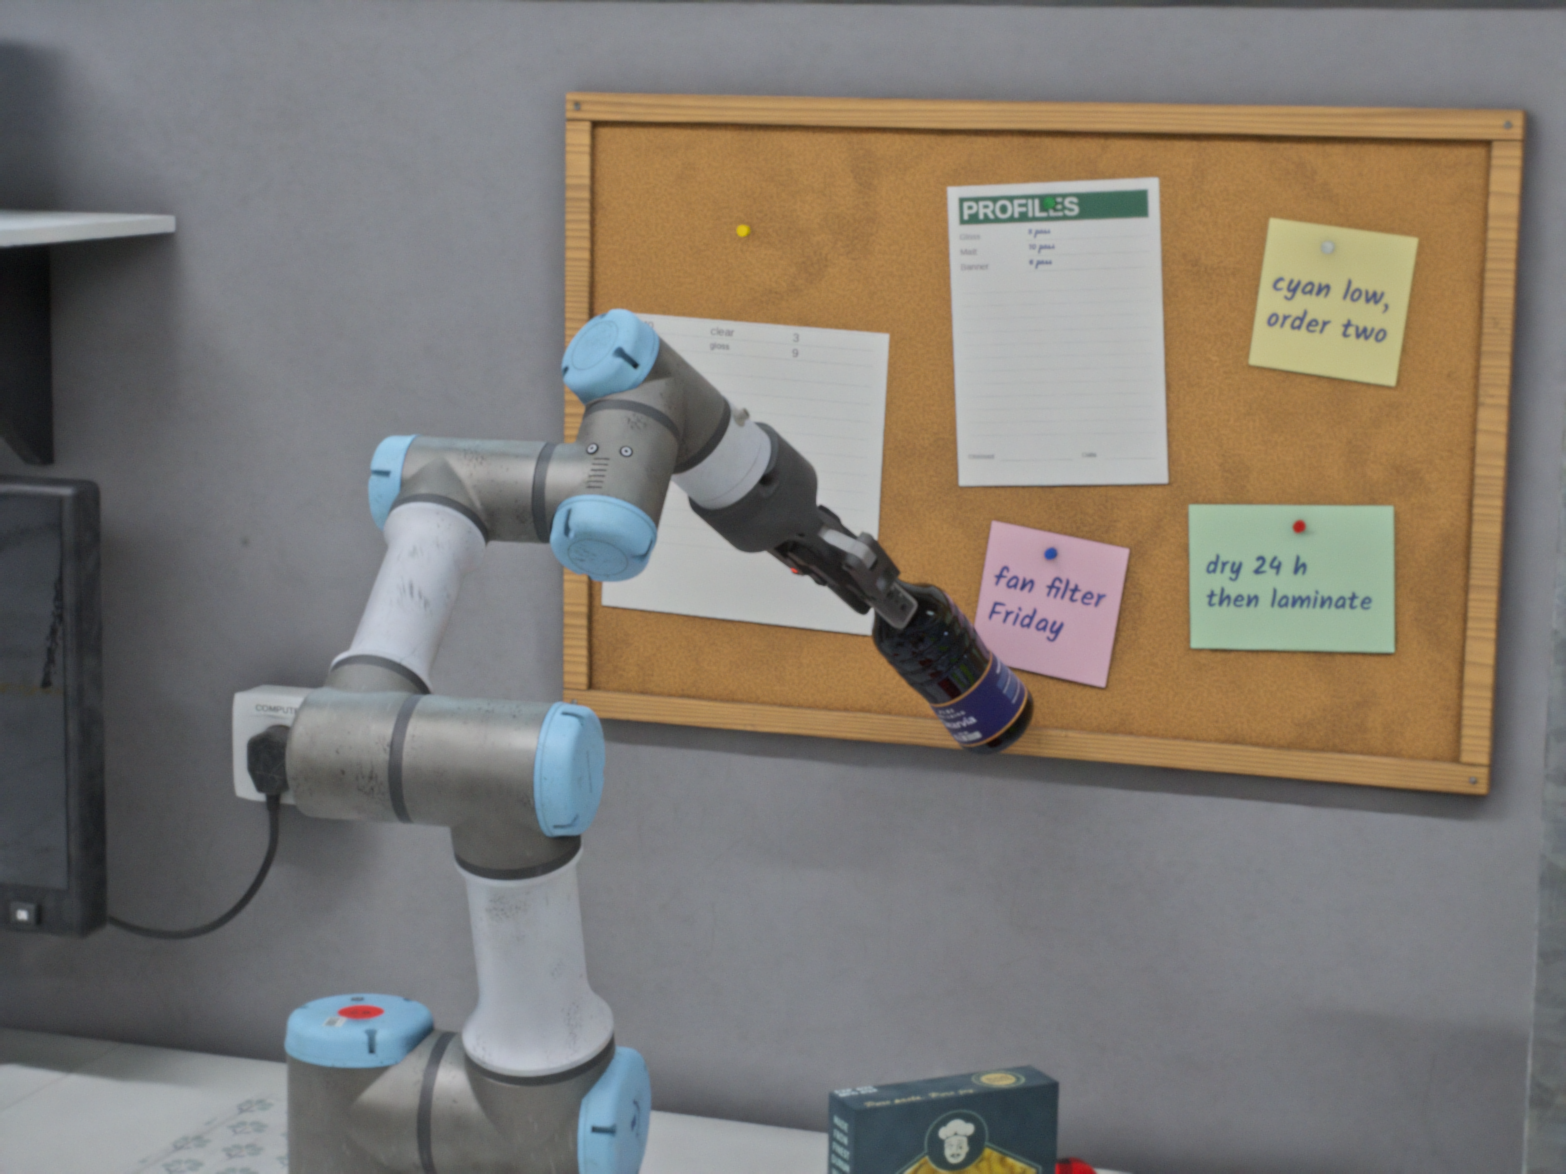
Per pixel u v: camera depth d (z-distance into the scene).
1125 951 2.265
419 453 1.945
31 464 2.484
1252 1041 2.244
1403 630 2.154
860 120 2.220
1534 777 2.152
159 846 2.515
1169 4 2.156
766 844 2.344
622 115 2.277
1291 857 2.215
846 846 2.323
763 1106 2.376
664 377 1.959
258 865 2.488
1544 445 2.117
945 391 2.235
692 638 2.326
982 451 2.231
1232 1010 2.246
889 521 2.263
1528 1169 1.550
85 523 2.292
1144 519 2.202
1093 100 2.182
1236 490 2.177
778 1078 2.368
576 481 1.915
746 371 2.281
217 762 2.486
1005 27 2.195
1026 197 2.195
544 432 2.353
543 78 2.312
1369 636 2.160
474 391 2.367
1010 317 2.211
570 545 1.910
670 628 2.330
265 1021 2.506
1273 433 2.163
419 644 1.862
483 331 2.357
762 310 2.271
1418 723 2.160
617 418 1.936
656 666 2.339
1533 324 2.108
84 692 2.307
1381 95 2.118
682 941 2.378
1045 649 2.236
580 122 2.289
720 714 2.321
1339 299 2.134
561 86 2.309
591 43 2.296
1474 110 2.083
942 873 2.302
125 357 2.460
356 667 1.832
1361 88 2.122
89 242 2.455
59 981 2.564
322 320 2.400
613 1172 1.871
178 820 2.505
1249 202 2.145
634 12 2.282
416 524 1.912
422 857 2.439
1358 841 2.198
